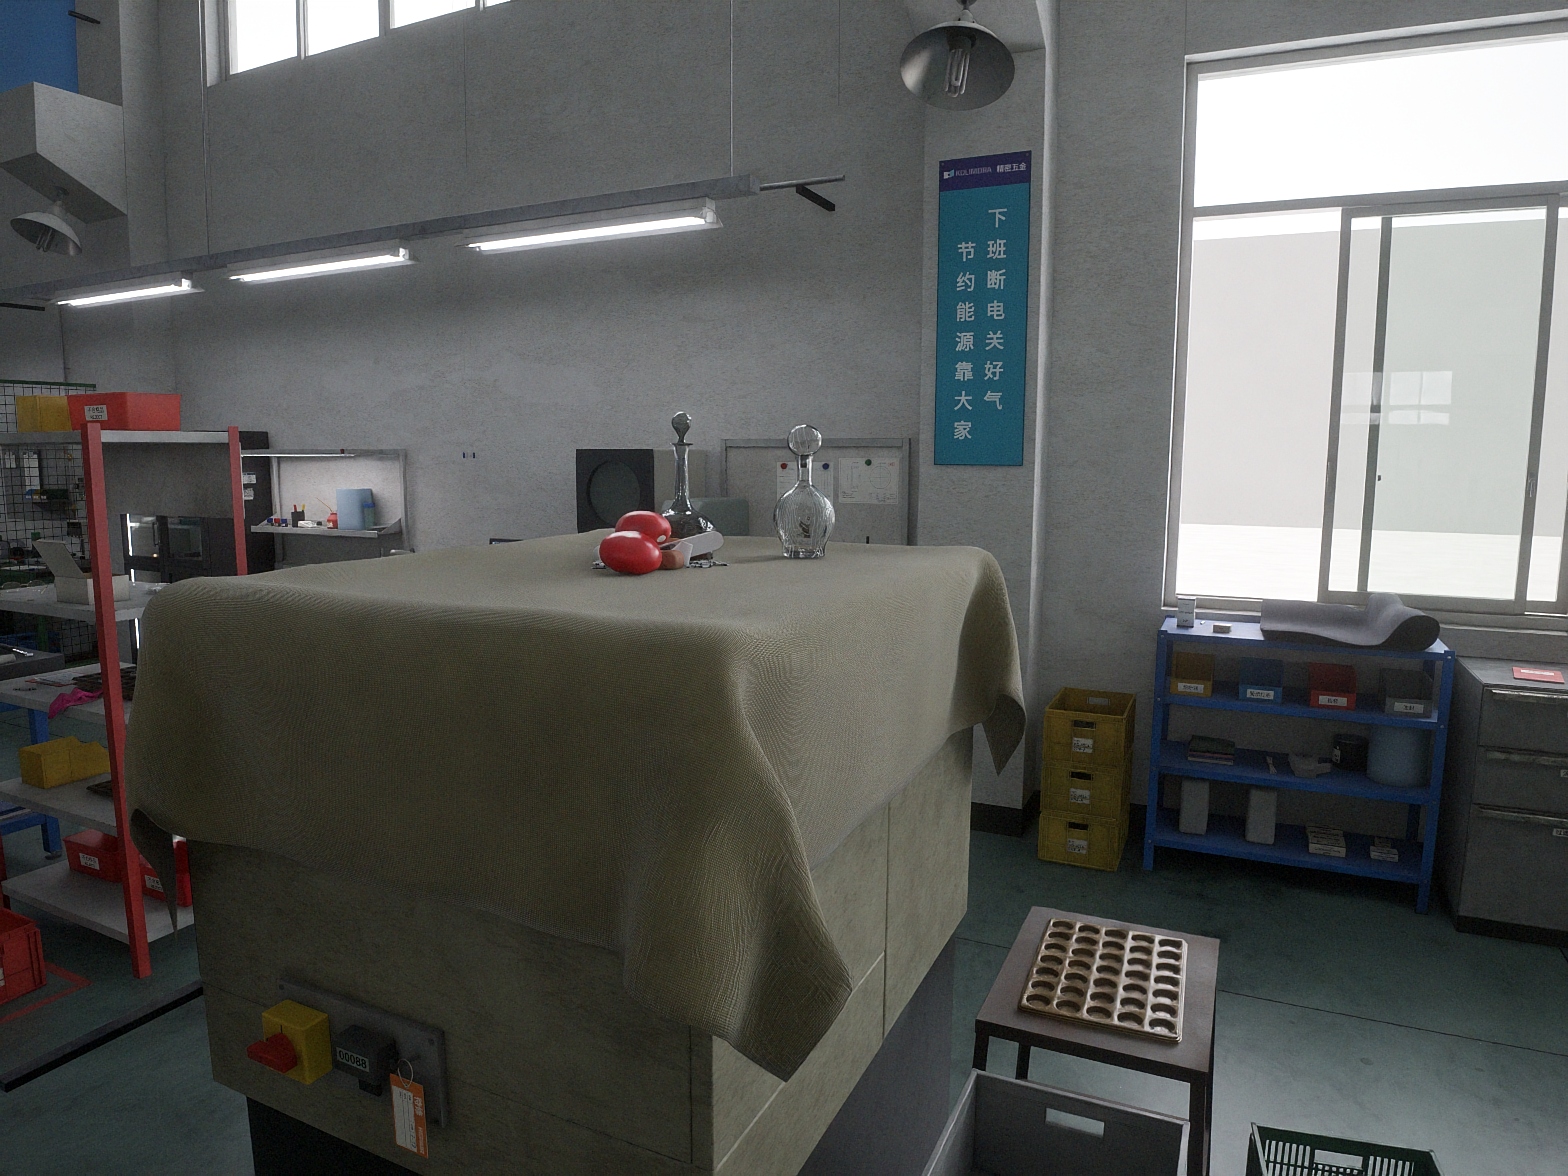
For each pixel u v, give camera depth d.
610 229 4.032
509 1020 1.272
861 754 1.420
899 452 4.584
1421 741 3.569
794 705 1.204
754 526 4.956
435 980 1.323
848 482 4.711
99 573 2.890
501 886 1.194
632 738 1.075
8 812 3.883
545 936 1.226
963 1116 1.637
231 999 1.536
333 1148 1.502
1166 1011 1.821
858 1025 1.598
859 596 1.445
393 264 4.646
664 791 1.038
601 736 1.099
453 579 1.680
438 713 1.196
